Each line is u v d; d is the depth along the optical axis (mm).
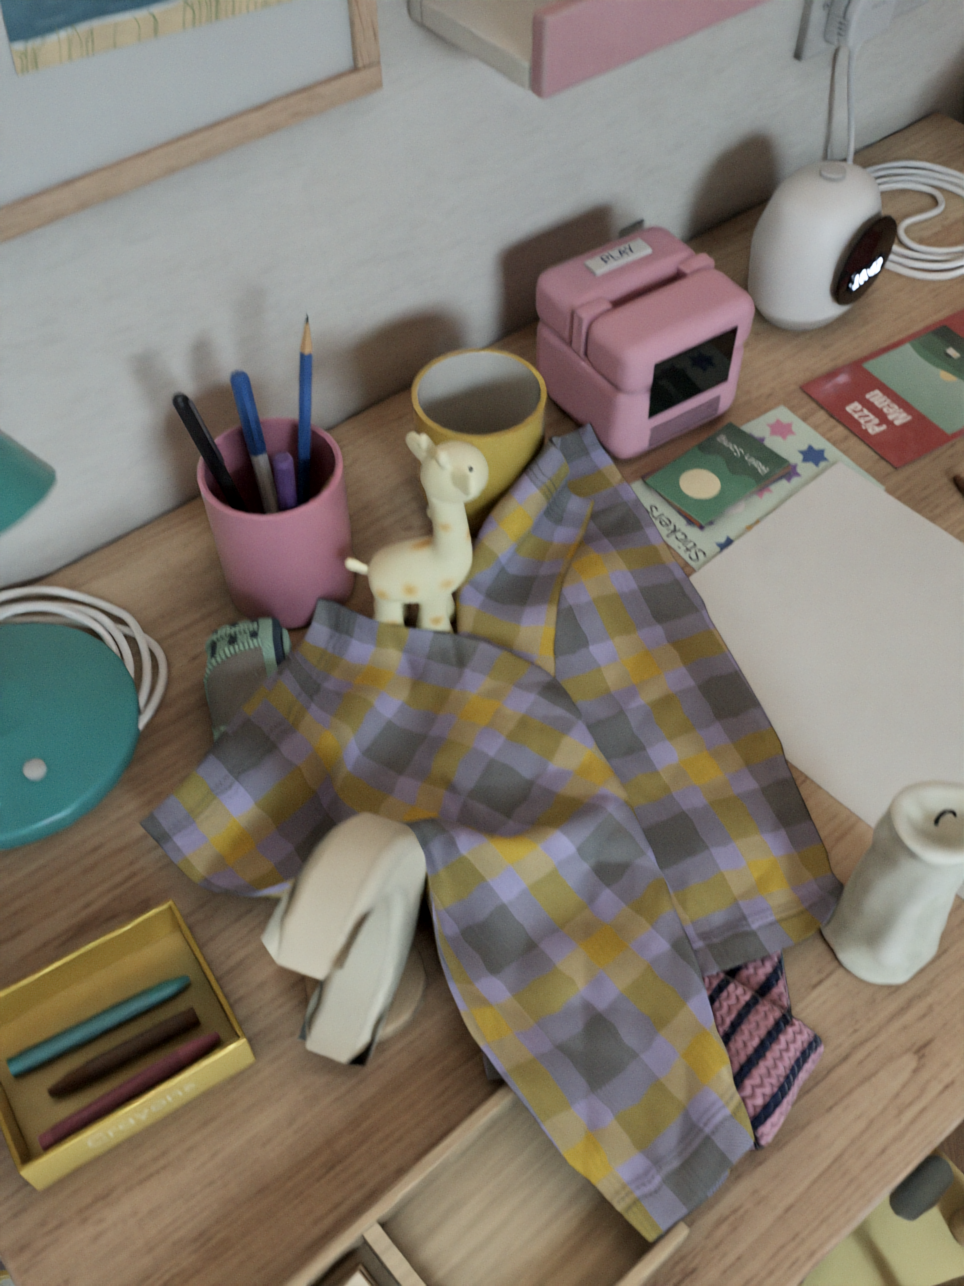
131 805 683
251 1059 591
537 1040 580
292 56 652
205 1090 587
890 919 584
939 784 558
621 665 734
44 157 601
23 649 725
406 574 698
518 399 789
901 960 604
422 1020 608
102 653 729
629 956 603
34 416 706
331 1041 583
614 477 829
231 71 635
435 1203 552
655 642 743
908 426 860
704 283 799
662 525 805
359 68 680
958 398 878
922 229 1001
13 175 597
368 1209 534
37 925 640
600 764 672
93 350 703
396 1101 585
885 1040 601
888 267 967
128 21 584
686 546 794
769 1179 563
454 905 629
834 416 866
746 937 619
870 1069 592
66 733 687
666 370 783
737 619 756
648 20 651
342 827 541
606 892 631
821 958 626
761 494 821
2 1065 593
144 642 741
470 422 817
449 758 682
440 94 745
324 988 600
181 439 788
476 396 800
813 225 850
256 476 732
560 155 844
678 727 709
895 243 990
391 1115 581
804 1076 573
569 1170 560
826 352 910
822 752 700
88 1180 564
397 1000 602
